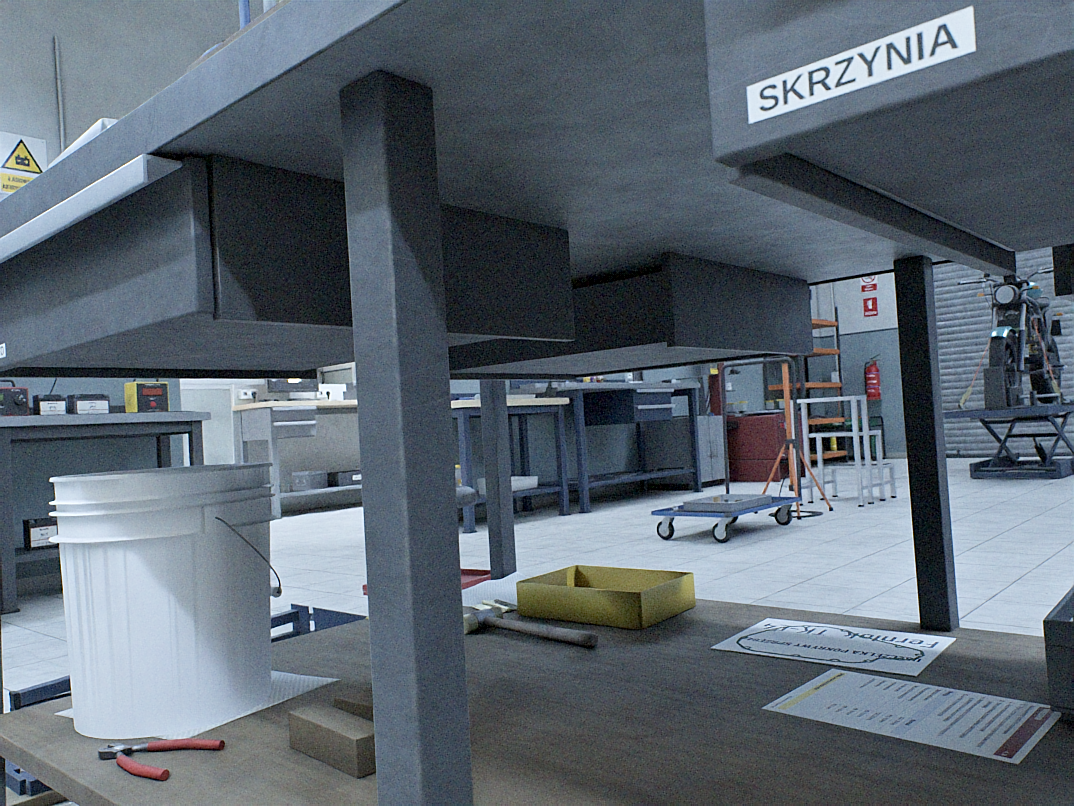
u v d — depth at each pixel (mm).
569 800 866
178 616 1152
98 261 853
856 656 1304
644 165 841
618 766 944
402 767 584
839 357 9683
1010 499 5146
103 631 1142
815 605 2626
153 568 1142
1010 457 7472
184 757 1058
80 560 1152
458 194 903
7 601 3363
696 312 1321
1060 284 938
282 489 6994
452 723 597
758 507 4150
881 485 5448
